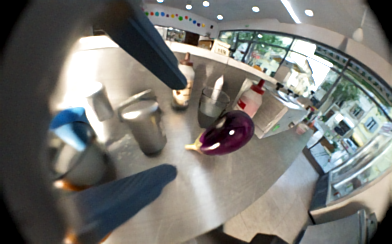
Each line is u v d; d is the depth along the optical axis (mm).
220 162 221
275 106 244
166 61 55
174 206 133
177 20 3877
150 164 176
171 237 96
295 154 316
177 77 72
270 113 262
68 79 169
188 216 126
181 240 96
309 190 1020
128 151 181
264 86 294
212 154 188
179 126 277
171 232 102
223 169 208
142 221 102
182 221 118
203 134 200
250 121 150
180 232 105
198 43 2573
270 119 264
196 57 305
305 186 1082
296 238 474
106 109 204
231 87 461
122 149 179
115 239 67
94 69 202
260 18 2250
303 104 662
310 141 2552
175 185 160
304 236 398
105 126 204
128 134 211
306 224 583
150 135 155
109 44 172
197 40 2494
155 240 87
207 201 151
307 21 975
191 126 290
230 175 200
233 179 194
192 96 428
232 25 3606
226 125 157
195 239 445
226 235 304
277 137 374
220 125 166
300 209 773
